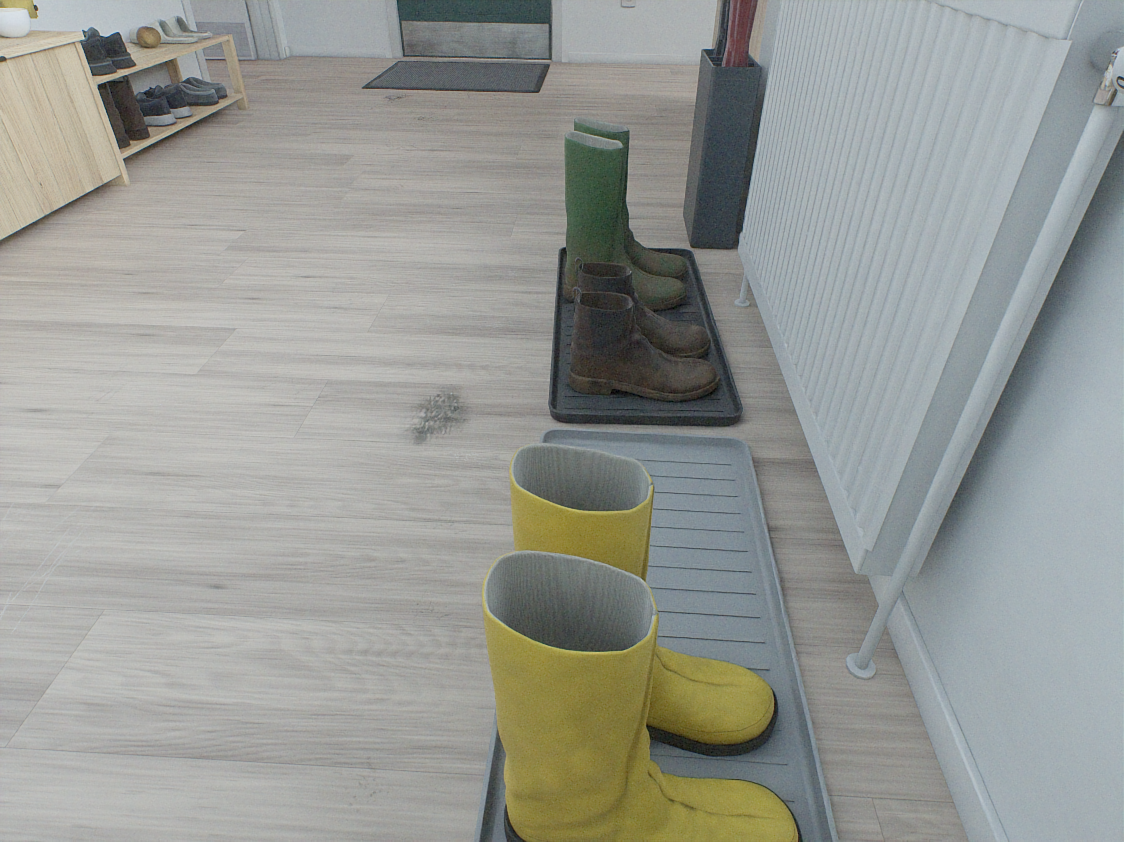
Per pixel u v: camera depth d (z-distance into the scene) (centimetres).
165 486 113.8
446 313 163.2
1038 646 63.8
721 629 91.9
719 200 187.5
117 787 75.1
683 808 66.1
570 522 58.0
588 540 59.3
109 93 234.3
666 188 238.0
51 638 90.1
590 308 124.8
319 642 90.2
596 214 153.2
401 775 76.6
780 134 125.3
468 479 116.1
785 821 67.6
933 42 69.1
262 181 238.3
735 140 178.2
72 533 105.1
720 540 104.9
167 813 73.1
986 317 61.5
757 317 163.6
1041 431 64.7
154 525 106.7
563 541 59.5
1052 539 62.5
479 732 80.7
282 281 175.8
